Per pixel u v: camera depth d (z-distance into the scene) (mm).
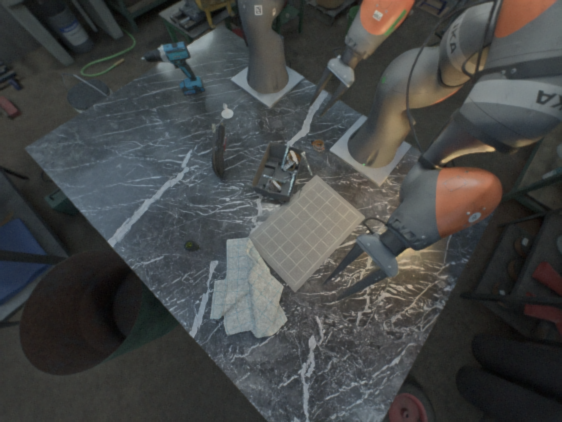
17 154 1959
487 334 1511
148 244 849
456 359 1492
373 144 885
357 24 584
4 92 2206
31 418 1321
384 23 557
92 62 2366
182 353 1460
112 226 870
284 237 871
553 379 1056
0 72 2184
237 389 1399
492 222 1856
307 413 679
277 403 685
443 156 447
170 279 806
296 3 2803
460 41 447
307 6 2736
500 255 1635
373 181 967
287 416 675
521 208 1911
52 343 1064
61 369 966
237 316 745
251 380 704
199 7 1576
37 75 2300
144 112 1076
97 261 1258
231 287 790
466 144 392
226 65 1208
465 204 380
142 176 952
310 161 1003
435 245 880
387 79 662
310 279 820
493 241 1797
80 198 908
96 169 958
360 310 787
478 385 1291
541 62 288
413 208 428
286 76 1119
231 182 954
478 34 419
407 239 427
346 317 777
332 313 781
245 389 696
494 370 1384
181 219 888
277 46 957
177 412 1350
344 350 741
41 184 1863
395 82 642
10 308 1314
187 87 1088
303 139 1046
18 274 1354
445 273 842
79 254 1105
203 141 1025
